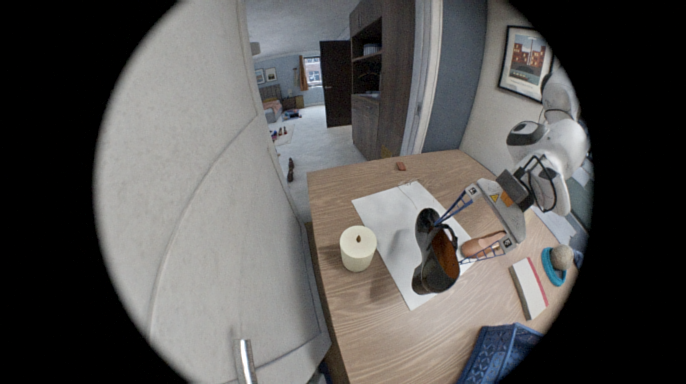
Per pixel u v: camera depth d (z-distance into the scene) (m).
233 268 0.188
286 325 0.287
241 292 0.191
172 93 0.099
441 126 0.921
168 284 0.064
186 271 0.095
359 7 0.913
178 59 0.089
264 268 0.320
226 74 0.251
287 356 0.189
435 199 0.572
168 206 0.101
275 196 0.621
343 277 0.371
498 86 0.549
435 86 0.677
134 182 0.057
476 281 0.296
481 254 0.332
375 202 0.580
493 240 0.349
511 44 0.296
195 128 0.162
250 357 0.067
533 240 0.319
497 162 0.765
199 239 0.135
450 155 0.877
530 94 0.355
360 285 0.351
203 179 0.177
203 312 0.089
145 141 0.069
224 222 0.206
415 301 0.296
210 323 0.089
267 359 0.142
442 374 0.128
